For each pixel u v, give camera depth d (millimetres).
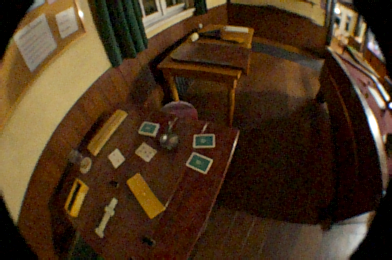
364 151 439
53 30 353
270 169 1221
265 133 1455
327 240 599
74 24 458
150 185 554
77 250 506
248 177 1217
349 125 653
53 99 533
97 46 702
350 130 631
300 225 827
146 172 590
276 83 1913
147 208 486
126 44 815
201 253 869
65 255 449
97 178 588
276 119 1539
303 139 1329
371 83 668
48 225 453
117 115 795
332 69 1020
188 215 469
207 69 961
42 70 394
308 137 1329
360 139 512
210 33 1448
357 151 528
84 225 437
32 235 275
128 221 464
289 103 1657
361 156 465
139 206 502
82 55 627
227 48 1097
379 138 310
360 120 534
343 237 510
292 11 2029
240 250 836
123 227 447
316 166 1115
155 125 716
